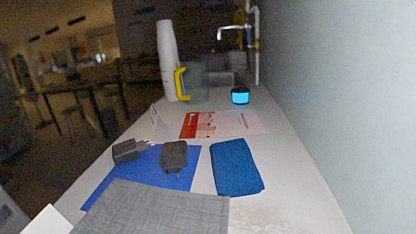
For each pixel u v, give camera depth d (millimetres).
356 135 152
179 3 3757
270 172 253
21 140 1641
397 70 95
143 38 4256
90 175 272
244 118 435
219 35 829
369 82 131
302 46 291
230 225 179
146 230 173
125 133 418
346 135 171
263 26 627
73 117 2762
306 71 284
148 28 4128
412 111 82
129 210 199
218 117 455
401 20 82
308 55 270
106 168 291
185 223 181
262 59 705
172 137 384
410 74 82
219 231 171
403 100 90
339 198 172
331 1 175
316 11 219
